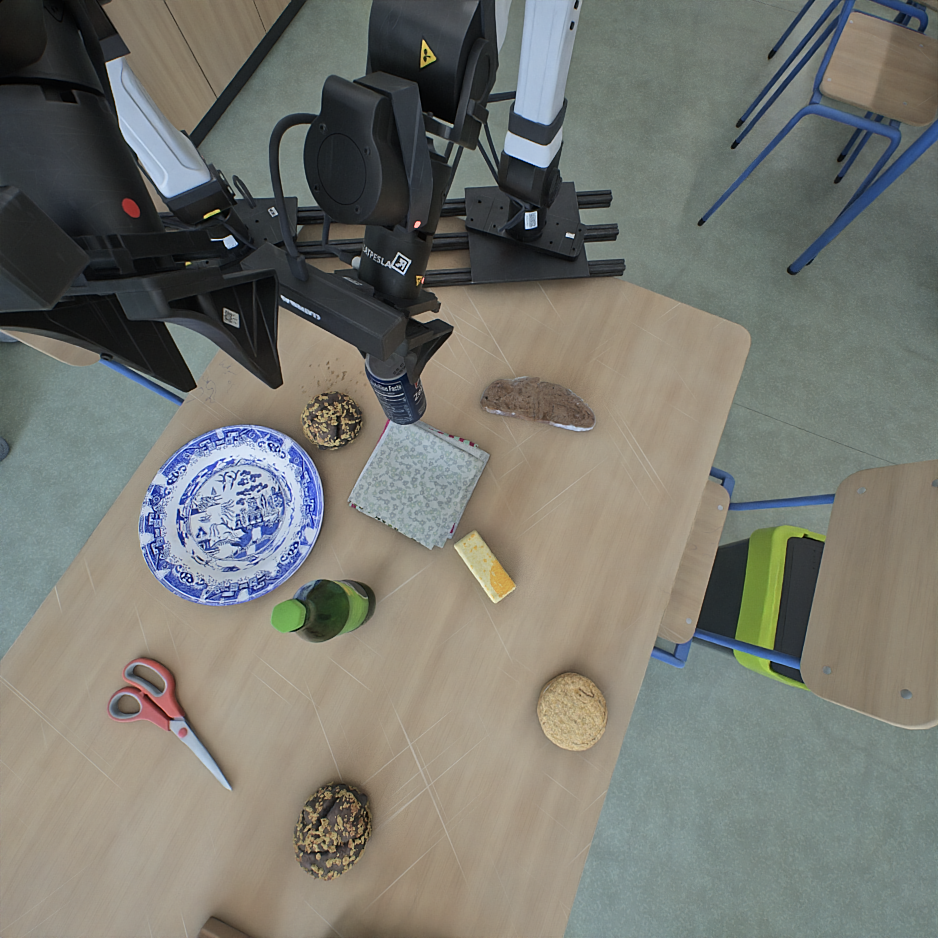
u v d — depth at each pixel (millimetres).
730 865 1146
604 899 1125
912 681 516
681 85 1851
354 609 454
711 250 1641
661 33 1925
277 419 644
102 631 567
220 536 592
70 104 187
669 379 666
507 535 603
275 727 540
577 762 532
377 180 254
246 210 708
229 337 242
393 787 524
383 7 266
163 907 495
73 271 154
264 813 517
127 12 1349
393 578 587
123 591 580
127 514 606
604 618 576
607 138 1777
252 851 508
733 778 1196
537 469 628
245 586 563
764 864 1148
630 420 648
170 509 592
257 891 498
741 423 1463
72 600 577
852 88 1224
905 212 1687
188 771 528
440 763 531
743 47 1905
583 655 564
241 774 527
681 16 1951
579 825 516
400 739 537
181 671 556
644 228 1665
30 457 1413
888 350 1537
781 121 1802
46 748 534
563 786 526
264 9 1744
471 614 576
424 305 381
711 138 1779
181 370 311
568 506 614
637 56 1891
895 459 1434
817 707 1243
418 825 515
